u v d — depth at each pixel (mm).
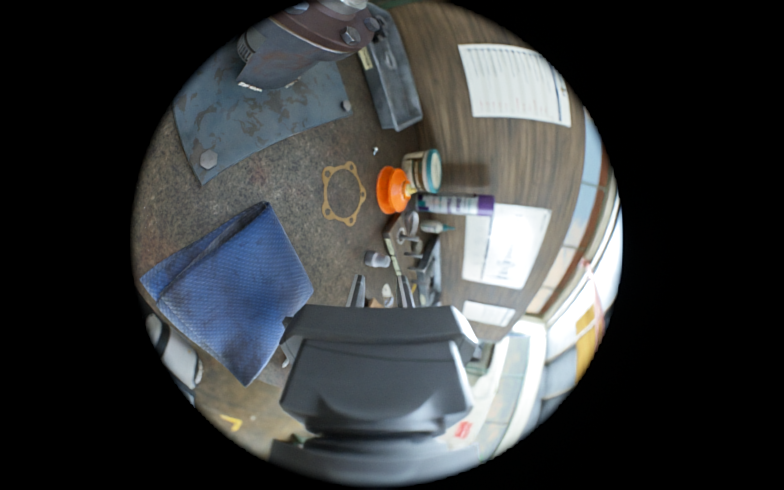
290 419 1103
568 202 355
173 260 96
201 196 118
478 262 714
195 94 71
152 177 65
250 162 156
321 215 254
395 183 361
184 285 104
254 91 125
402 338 81
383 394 56
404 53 316
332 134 245
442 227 582
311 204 236
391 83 351
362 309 100
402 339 81
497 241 601
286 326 103
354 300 125
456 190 569
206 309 123
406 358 72
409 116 444
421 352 74
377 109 318
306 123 194
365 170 325
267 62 91
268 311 173
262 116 144
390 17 235
